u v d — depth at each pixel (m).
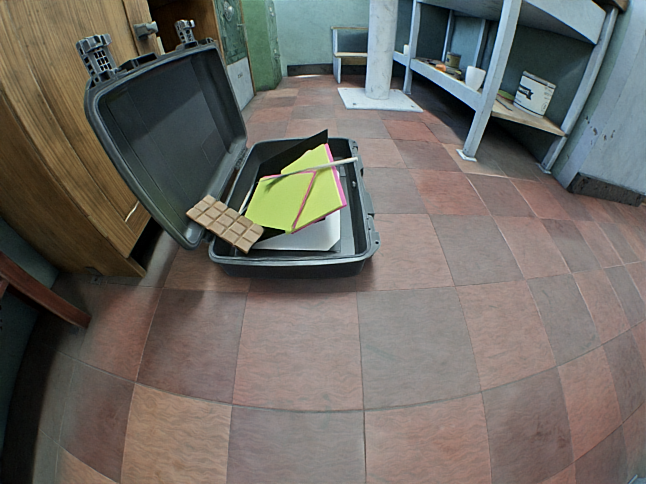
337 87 1.429
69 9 0.136
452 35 1.297
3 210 0.267
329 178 0.427
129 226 0.432
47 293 0.297
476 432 0.272
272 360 0.384
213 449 0.279
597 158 0.533
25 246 0.378
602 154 0.510
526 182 0.709
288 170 0.516
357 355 0.385
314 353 0.391
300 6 1.271
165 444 0.272
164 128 0.354
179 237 0.363
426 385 0.340
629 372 0.226
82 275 0.503
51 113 0.193
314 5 1.266
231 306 0.452
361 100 1.180
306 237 0.537
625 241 0.493
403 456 0.268
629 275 0.397
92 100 0.170
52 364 0.324
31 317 0.376
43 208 0.284
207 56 0.465
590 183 0.614
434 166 0.749
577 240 0.515
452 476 0.231
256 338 0.410
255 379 0.361
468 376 0.338
